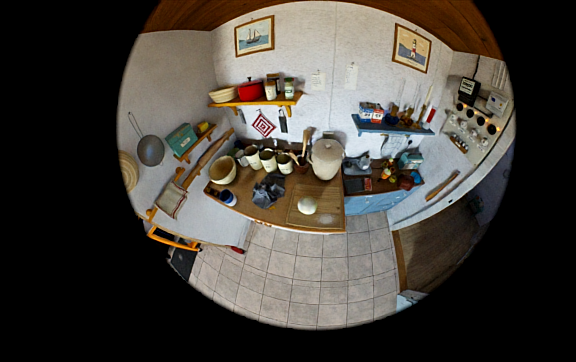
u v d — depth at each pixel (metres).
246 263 0.466
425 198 0.546
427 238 0.516
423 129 0.555
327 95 0.649
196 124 0.465
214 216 0.477
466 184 0.213
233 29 0.407
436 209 0.387
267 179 0.648
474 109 0.218
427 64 0.418
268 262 0.554
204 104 0.522
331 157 0.567
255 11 0.359
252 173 0.703
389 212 1.000
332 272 0.509
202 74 0.451
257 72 0.584
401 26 0.341
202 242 0.258
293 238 0.859
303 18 0.406
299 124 0.779
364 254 0.648
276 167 0.749
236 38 0.438
